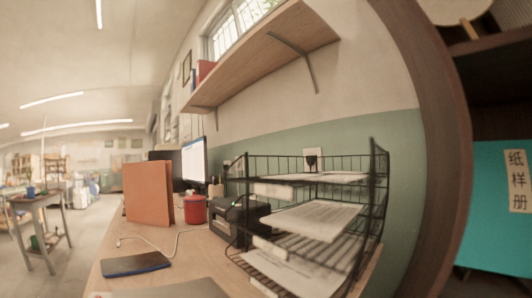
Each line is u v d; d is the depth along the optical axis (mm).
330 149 463
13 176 2368
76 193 3471
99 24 1149
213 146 1309
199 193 1230
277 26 345
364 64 256
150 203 597
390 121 231
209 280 227
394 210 231
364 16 154
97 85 2931
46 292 585
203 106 1174
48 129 4662
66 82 2274
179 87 2228
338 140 428
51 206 3463
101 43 1625
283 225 248
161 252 373
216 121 1218
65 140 5879
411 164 177
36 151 5066
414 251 123
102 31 1364
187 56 1828
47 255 867
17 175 2472
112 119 5687
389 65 170
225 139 1133
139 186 606
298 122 584
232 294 229
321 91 456
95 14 971
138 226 583
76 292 785
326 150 479
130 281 253
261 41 444
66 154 5546
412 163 174
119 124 6277
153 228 570
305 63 484
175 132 2262
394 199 235
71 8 651
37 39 737
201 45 1534
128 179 620
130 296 172
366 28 176
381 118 260
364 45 221
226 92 939
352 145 379
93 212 3402
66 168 5523
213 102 1107
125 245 413
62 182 3296
